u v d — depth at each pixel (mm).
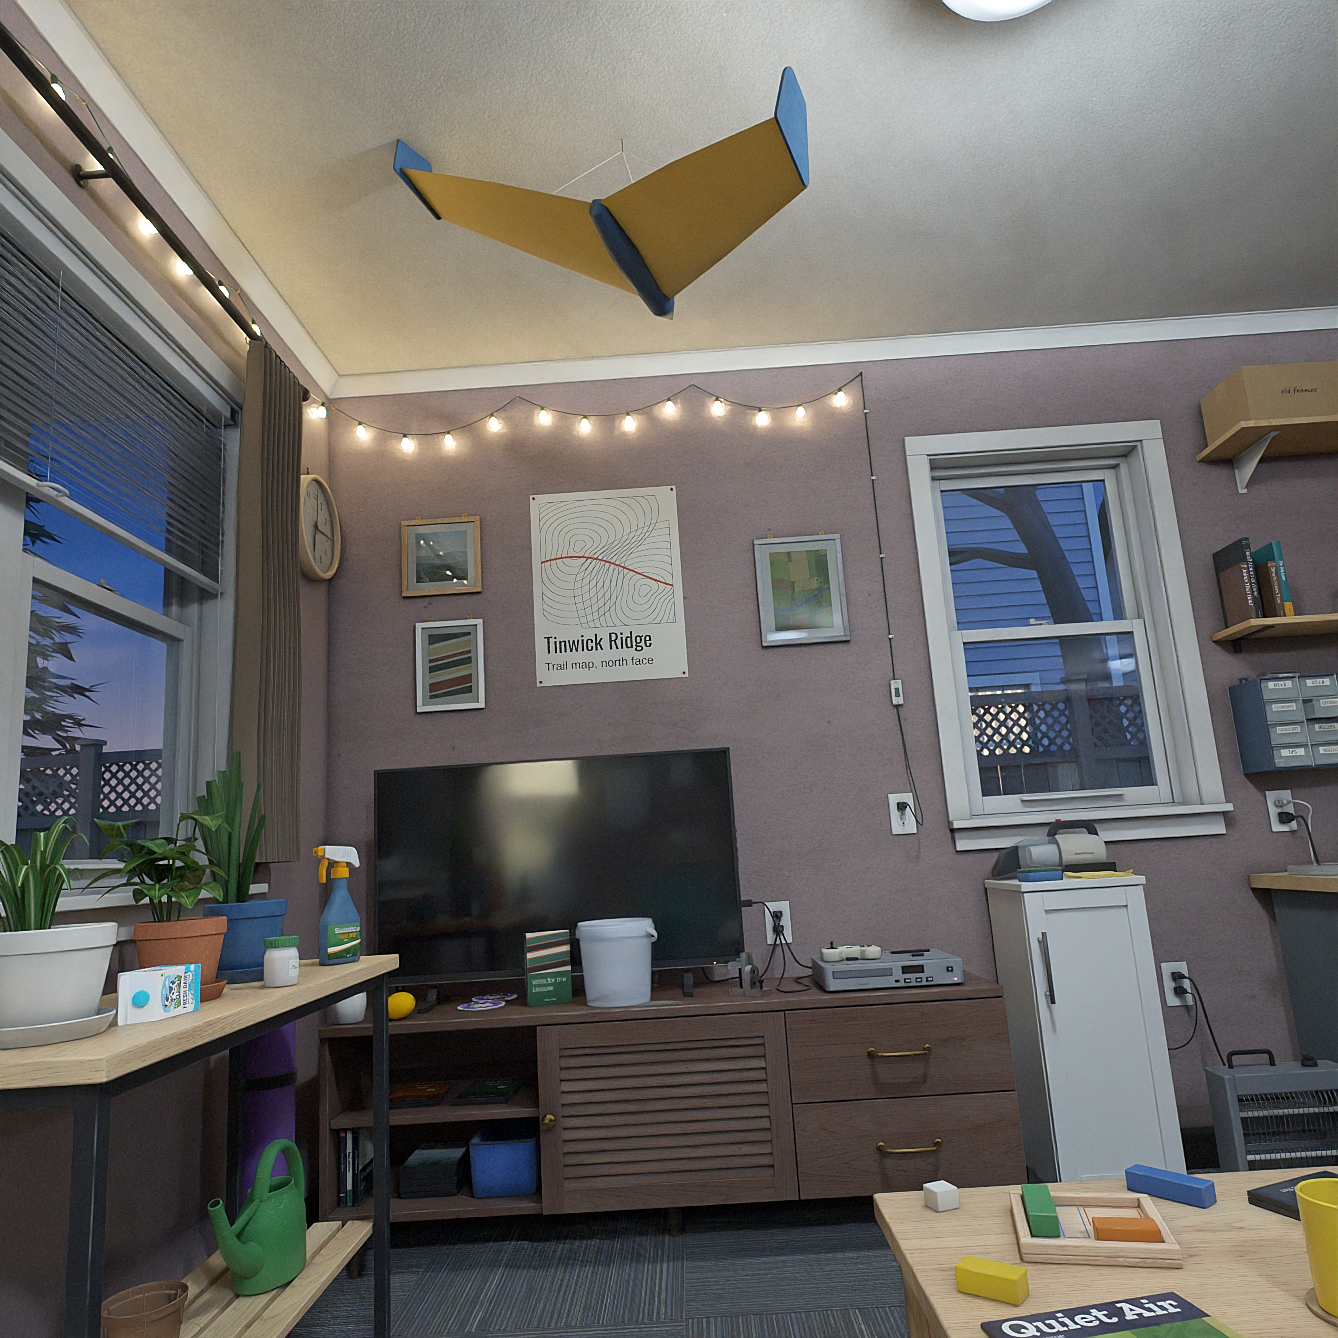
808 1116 2134
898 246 2483
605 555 2865
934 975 2232
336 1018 2232
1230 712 2736
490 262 2442
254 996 1387
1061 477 3002
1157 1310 867
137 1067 1025
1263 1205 1089
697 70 1884
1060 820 2585
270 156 2037
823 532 2863
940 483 3008
